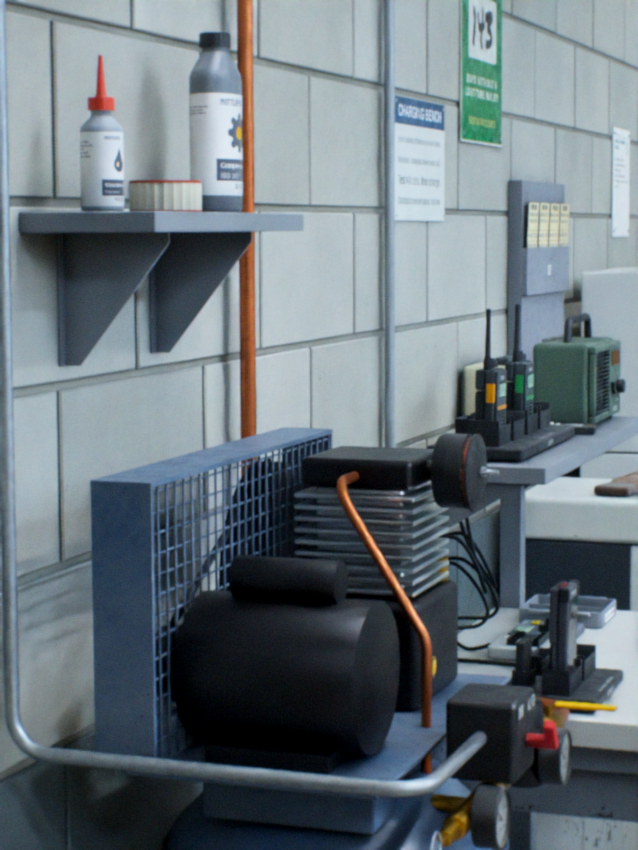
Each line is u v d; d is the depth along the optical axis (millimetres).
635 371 4414
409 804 2117
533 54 4146
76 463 2171
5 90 1936
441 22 3483
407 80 3302
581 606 3421
